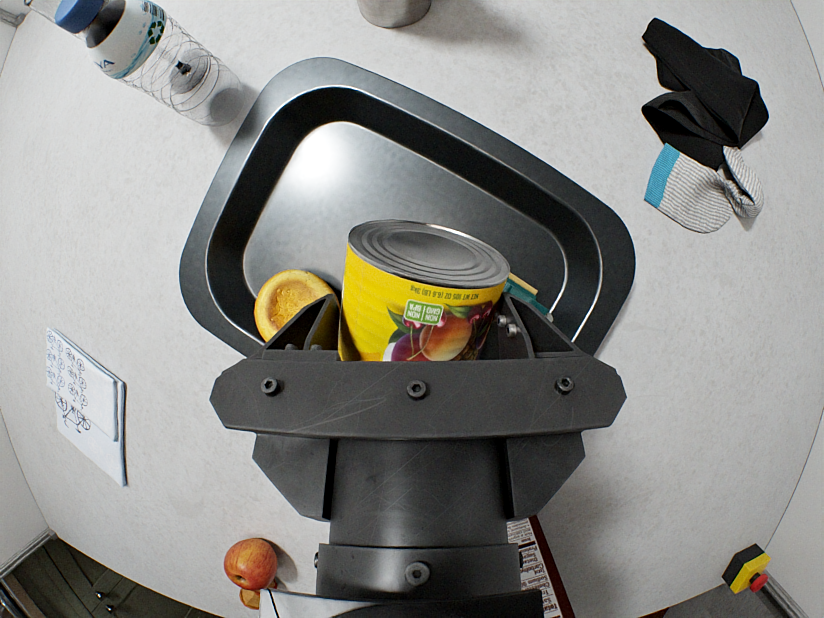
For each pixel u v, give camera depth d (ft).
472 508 0.261
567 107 0.888
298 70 0.784
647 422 1.024
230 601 1.277
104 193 0.984
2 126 0.939
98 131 0.946
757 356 0.968
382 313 0.436
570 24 0.836
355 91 0.793
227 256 0.940
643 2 0.789
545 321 0.439
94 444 1.125
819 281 0.897
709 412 1.010
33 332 1.105
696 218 0.898
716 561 1.139
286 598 0.179
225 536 1.185
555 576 0.599
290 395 0.265
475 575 0.215
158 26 0.447
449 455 0.285
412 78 0.898
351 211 0.963
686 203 0.886
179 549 1.232
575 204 0.810
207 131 0.941
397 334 0.442
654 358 0.990
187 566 1.253
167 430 1.114
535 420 0.248
